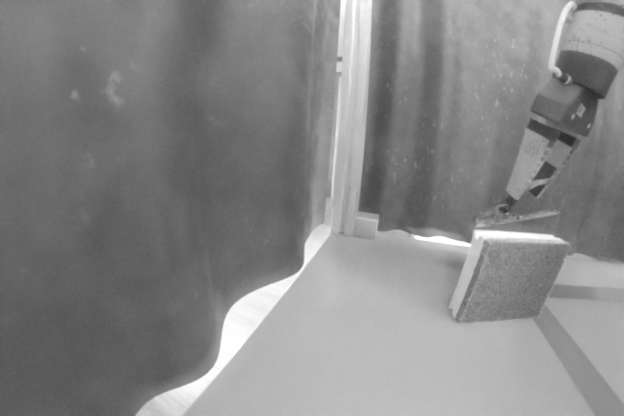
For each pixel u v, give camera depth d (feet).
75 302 0.180
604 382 0.222
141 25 0.181
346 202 1.206
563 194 0.895
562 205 0.928
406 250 1.060
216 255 0.511
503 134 0.971
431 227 1.206
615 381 0.210
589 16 0.270
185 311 0.323
